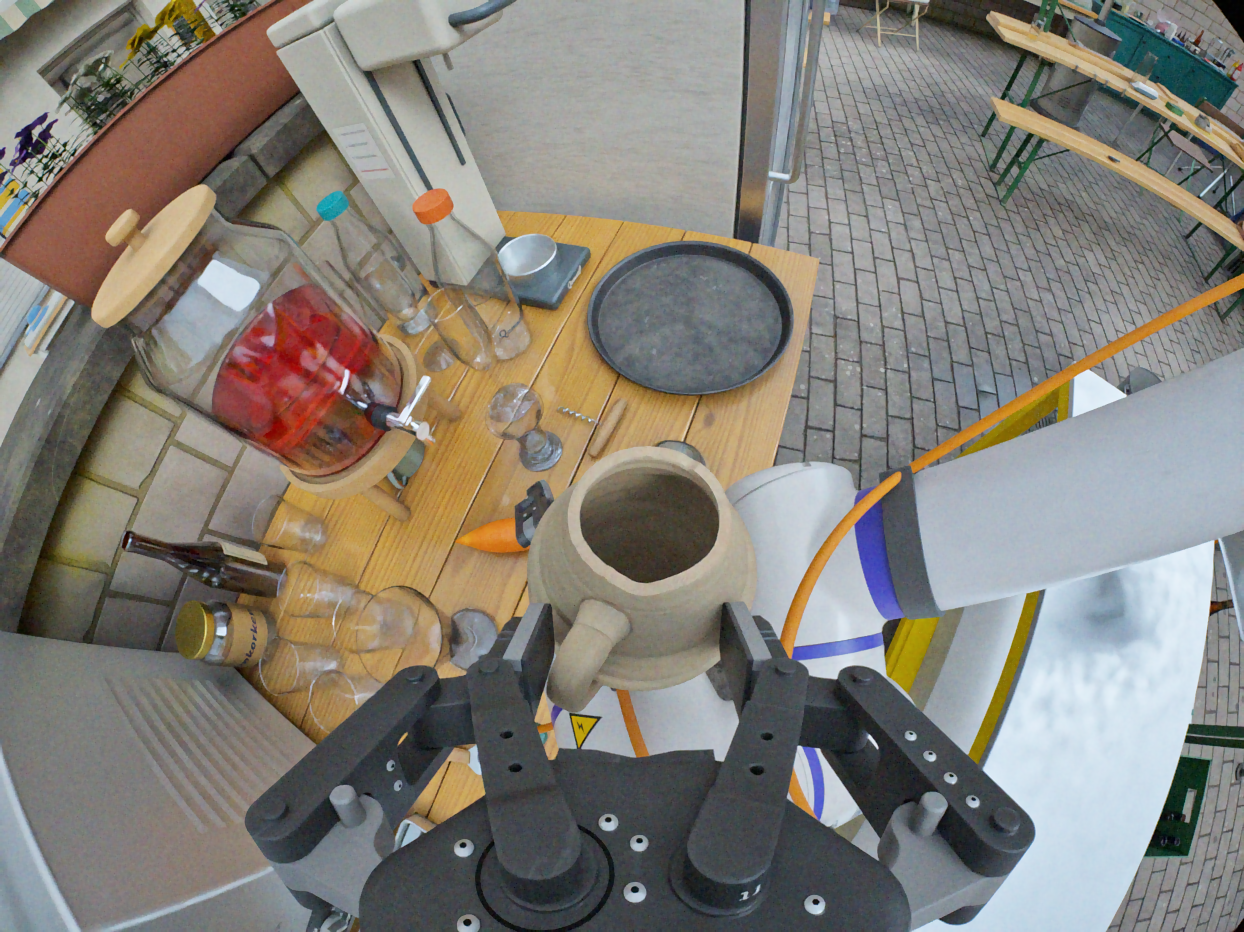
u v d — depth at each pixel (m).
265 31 0.352
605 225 0.728
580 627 0.128
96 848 0.143
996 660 0.729
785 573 0.252
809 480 0.264
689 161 0.608
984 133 1.727
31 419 0.312
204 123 0.360
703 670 0.160
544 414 0.605
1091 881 0.283
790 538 0.257
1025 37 1.006
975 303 1.379
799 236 1.623
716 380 0.574
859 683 0.088
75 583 0.367
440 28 0.280
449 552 0.561
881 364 1.361
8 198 0.682
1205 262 1.192
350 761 0.070
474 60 0.529
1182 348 1.098
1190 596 0.380
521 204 0.831
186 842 0.208
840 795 0.186
